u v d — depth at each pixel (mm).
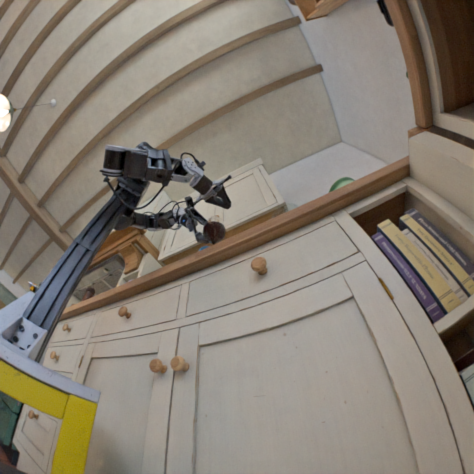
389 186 431
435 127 316
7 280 3341
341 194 462
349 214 456
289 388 260
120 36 1273
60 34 1109
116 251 1580
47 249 2876
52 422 353
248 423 241
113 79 1538
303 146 2000
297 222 506
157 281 638
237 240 551
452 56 180
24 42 1020
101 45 1297
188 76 1590
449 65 200
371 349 233
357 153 1615
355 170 1455
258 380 295
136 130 1885
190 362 379
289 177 1931
